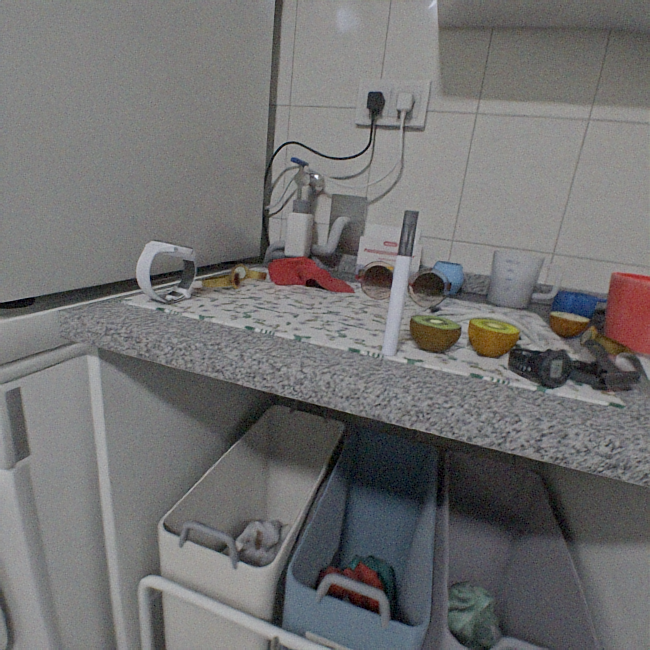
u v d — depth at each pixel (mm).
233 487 780
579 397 318
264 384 339
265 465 940
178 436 623
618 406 310
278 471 970
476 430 290
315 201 857
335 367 331
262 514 985
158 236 555
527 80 679
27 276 385
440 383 321
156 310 432
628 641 431
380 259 753
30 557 446
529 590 679
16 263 372
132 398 504
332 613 476
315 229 874
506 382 334
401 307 349
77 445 485
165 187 549
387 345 361
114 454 490
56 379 439
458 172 753
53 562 480
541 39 657
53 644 499
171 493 634
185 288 474
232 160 699
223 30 603
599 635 496
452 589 768
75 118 401
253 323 415
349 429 981
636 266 700
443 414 295
